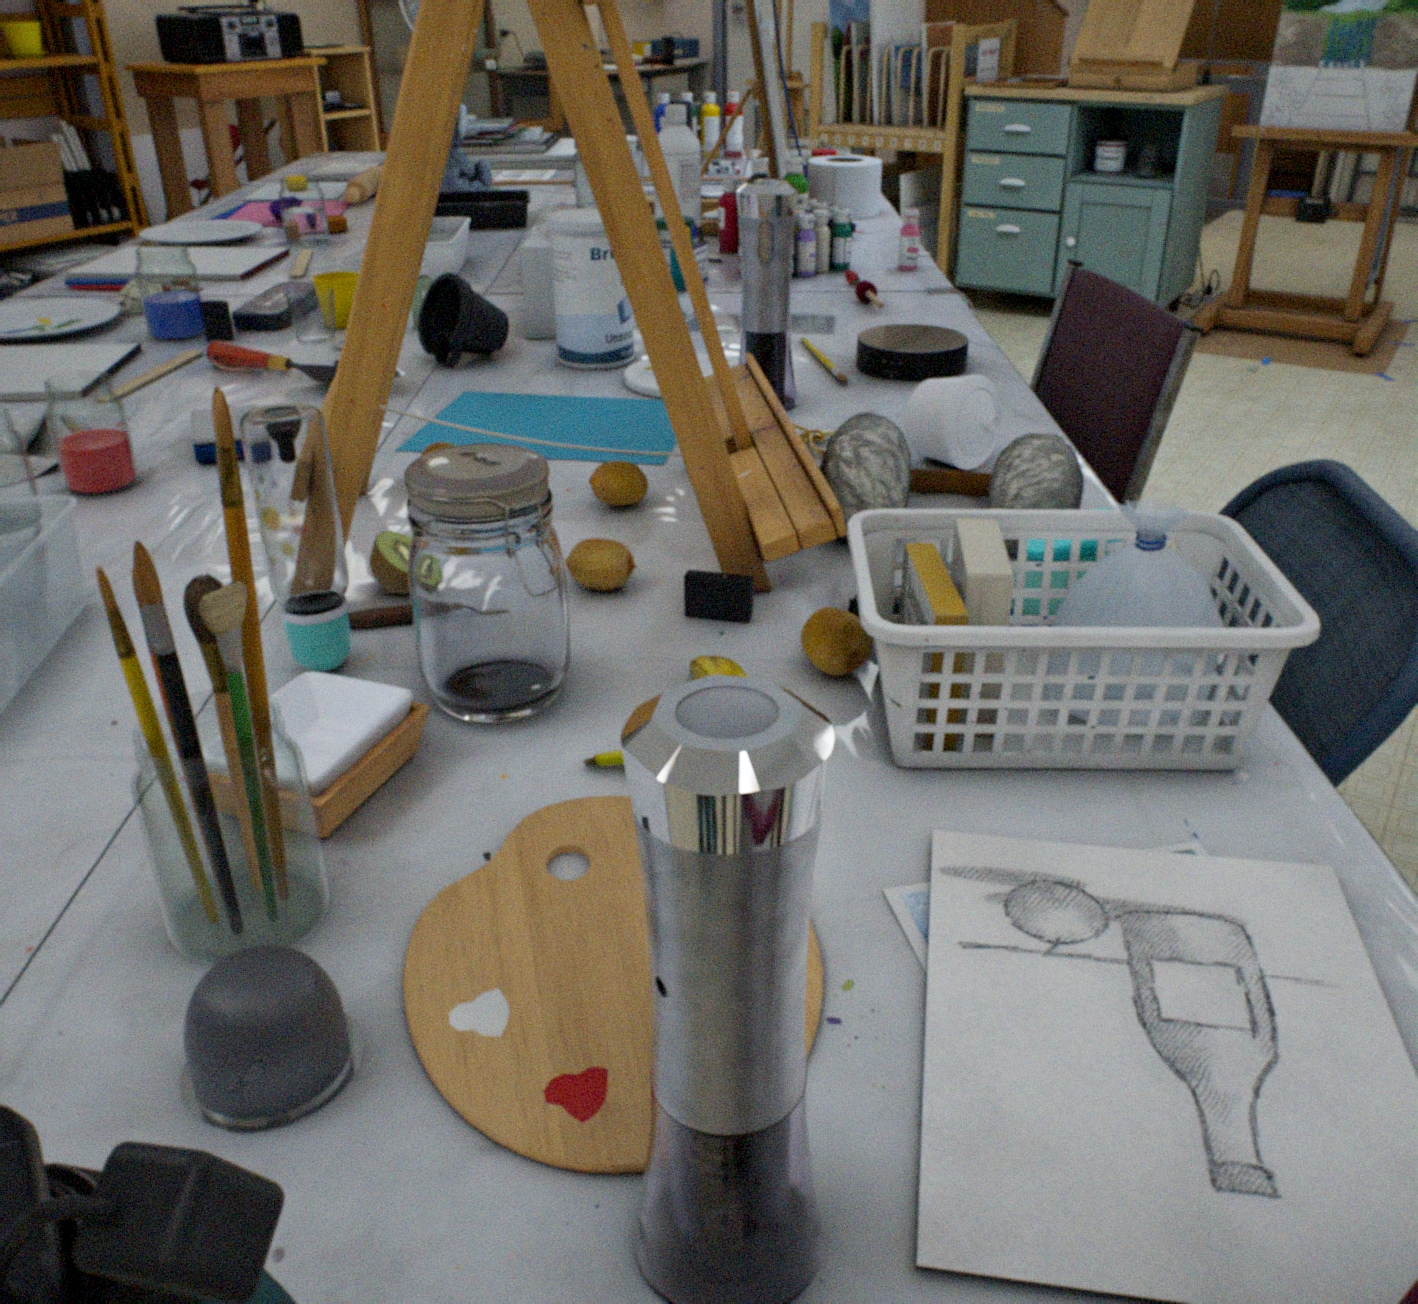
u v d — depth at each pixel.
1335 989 0.660
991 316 4.978
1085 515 0.938
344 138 5.178
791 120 2.543
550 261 1.785
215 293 2.099
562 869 0.758
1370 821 2.042
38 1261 0.226
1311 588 1.158
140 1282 0.185
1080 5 7.283
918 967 0.683
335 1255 0.532
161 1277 0.180
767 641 1.013
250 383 1.645
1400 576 1.054
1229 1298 0.508
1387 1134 0.578
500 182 3.126
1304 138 4.369
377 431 1.265
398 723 0.837
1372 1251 0.525
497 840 0.783
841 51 5.037
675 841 0.410
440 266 2.129
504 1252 0.533
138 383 1.629
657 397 1.587
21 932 0.710
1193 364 4.373
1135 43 4.470
